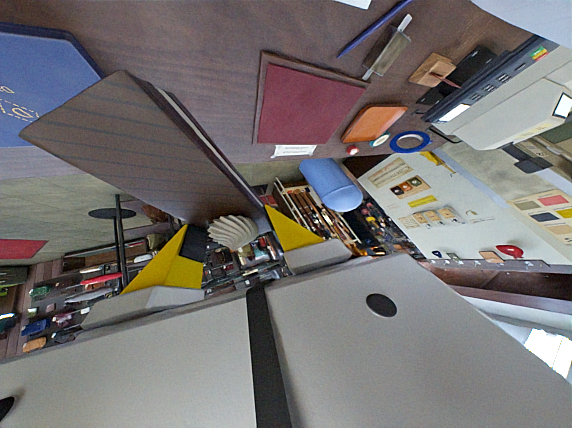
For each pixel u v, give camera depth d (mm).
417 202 1511
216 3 153
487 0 50
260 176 1843
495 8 52
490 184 762
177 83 206
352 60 245
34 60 135
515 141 459
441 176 1282
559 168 672
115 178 63
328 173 1585
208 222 98
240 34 179
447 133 475
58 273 2412
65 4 130
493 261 1157
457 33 254
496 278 1542
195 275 81
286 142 379
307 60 226
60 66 142
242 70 214
